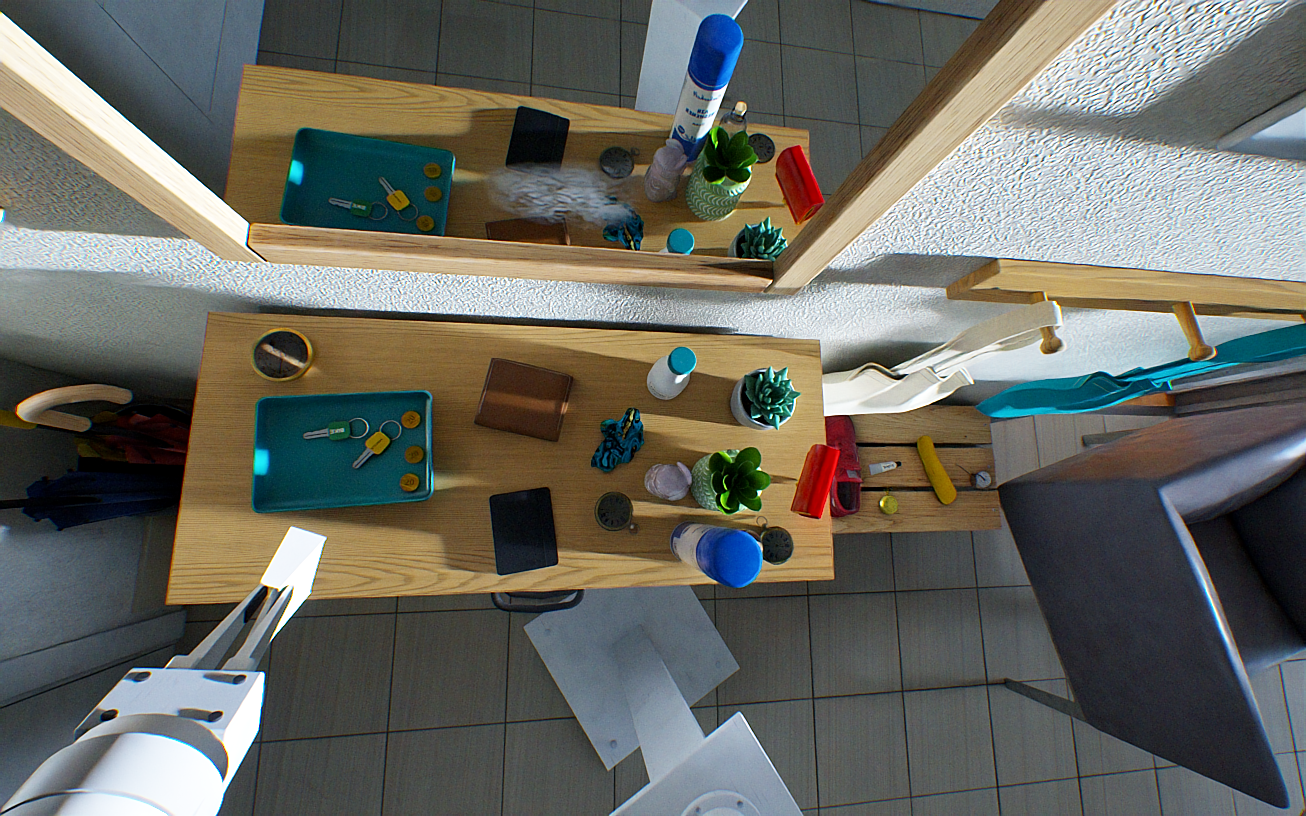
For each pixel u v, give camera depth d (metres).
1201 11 0.288
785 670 1.672
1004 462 1.933
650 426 0.759
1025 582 1.868
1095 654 1.398
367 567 0.666
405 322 0.724
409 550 0.678
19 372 0.990
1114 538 1.260
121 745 0.241
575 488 0.727
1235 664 1.124
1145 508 1.179
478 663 1.523
